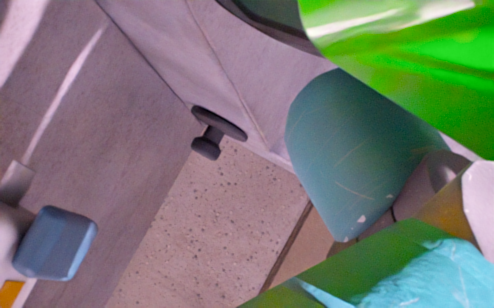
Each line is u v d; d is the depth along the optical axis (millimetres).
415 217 80
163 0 399
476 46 83
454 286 62
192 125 797
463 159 175
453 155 173
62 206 596
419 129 173
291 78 680
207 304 1015
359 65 112
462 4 78
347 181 170
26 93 466
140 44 562
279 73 630
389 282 59
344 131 173
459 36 83
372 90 176
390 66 105
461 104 104
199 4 398
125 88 597
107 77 558
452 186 77
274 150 758
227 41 468
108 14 516
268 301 53
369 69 111
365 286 58
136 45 575
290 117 185
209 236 1028
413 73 102
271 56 581
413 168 166
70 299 715
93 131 581
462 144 123
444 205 76
